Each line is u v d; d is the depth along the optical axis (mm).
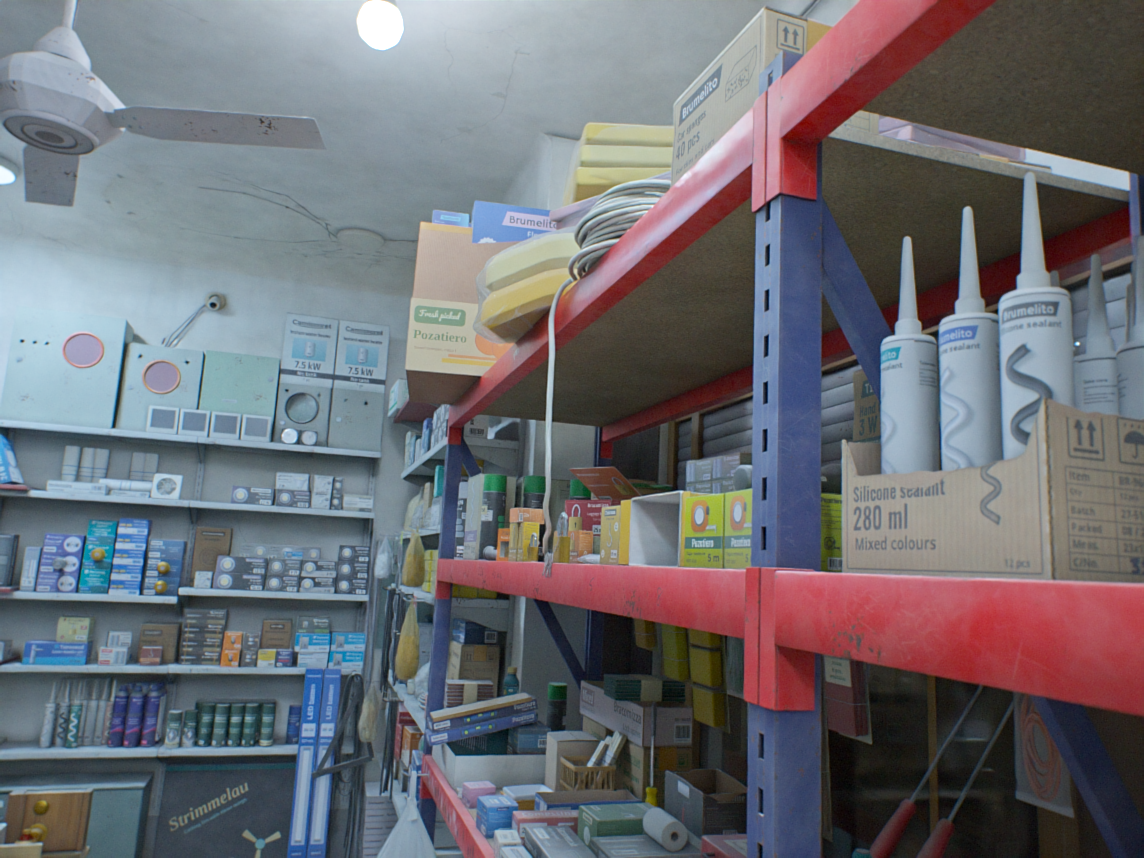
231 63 3028
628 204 1395
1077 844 1426
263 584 4542
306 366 4835
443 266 2484
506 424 3692
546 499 1674
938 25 709
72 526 4558
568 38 2783
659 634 3040
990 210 1168
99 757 4189
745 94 1046
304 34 2837
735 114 1064
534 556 1805
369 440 4846
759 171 939
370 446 4843
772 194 905
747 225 1256
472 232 2538
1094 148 993
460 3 2638
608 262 1418
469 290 2475
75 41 1952
